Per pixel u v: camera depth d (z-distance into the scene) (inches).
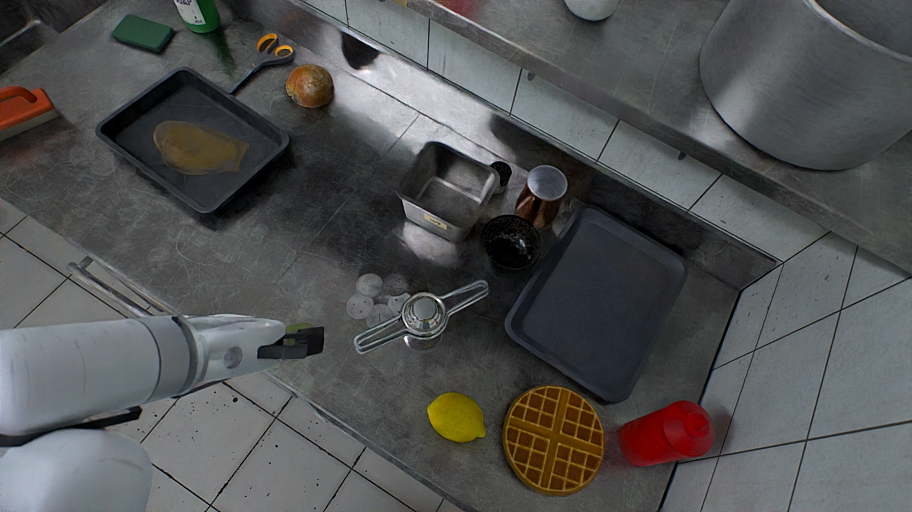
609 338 39.63
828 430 24.06
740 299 42.97
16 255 72.12
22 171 39.97
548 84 37.39
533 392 35.79
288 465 65.01
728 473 30.14
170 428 65.23
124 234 38.79
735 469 29.67
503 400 36.86
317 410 58.79
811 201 20.31
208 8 46.11
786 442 26.56
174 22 47.89
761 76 19.10
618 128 37.16
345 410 35.35
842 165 20.57
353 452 66.50
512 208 43.65
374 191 42.81
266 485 63.80
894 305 24.48
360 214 41.76
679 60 22.67
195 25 46.83
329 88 45.15
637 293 41.51
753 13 18.80
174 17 48.14
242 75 45.87
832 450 23.10
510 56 22.52
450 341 38.22
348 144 44.45
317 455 65.87
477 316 39.27
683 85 22.06
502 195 44.08
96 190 40.01
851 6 22.91
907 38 21.81
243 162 42.40
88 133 42.01
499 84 39.91
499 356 38.17
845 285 29.34
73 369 14.96
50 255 72.67
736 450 30.69
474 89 41.78
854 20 23.18
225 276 38.32
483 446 35.40
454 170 42.13
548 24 22.67
